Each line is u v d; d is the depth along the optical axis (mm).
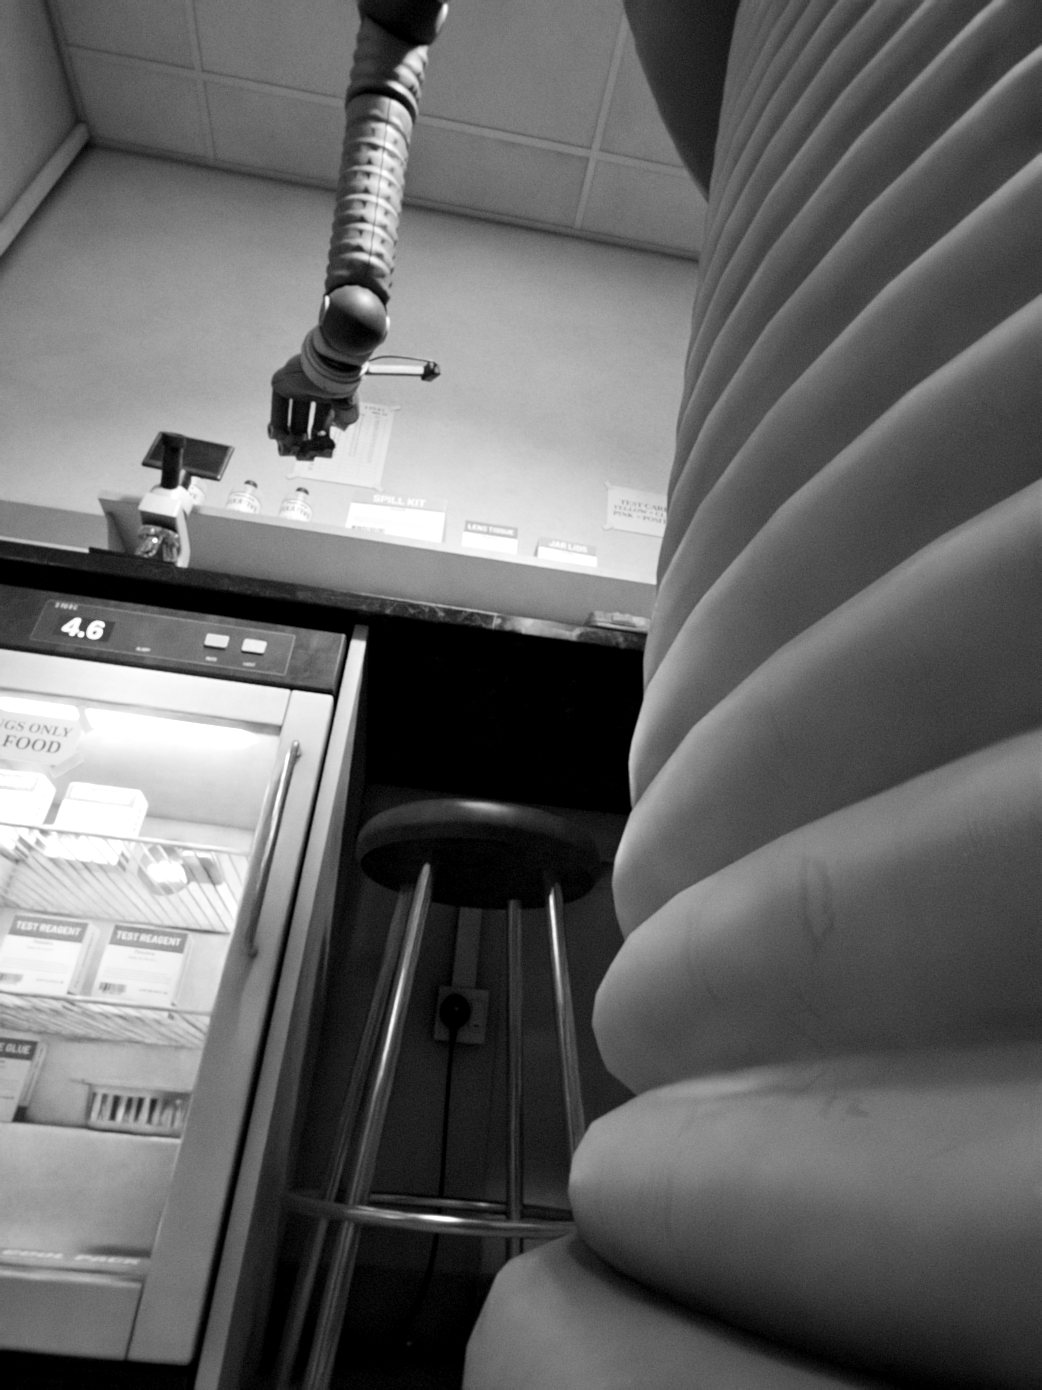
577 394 2220
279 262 2332
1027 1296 59
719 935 113
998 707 95
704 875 154
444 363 2203
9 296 2082
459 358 2225
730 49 442
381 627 1027
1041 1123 65
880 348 138
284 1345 820
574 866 947
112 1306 625
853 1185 76
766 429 163
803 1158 83
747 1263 85
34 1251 820
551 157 2444
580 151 2420
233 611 1021
